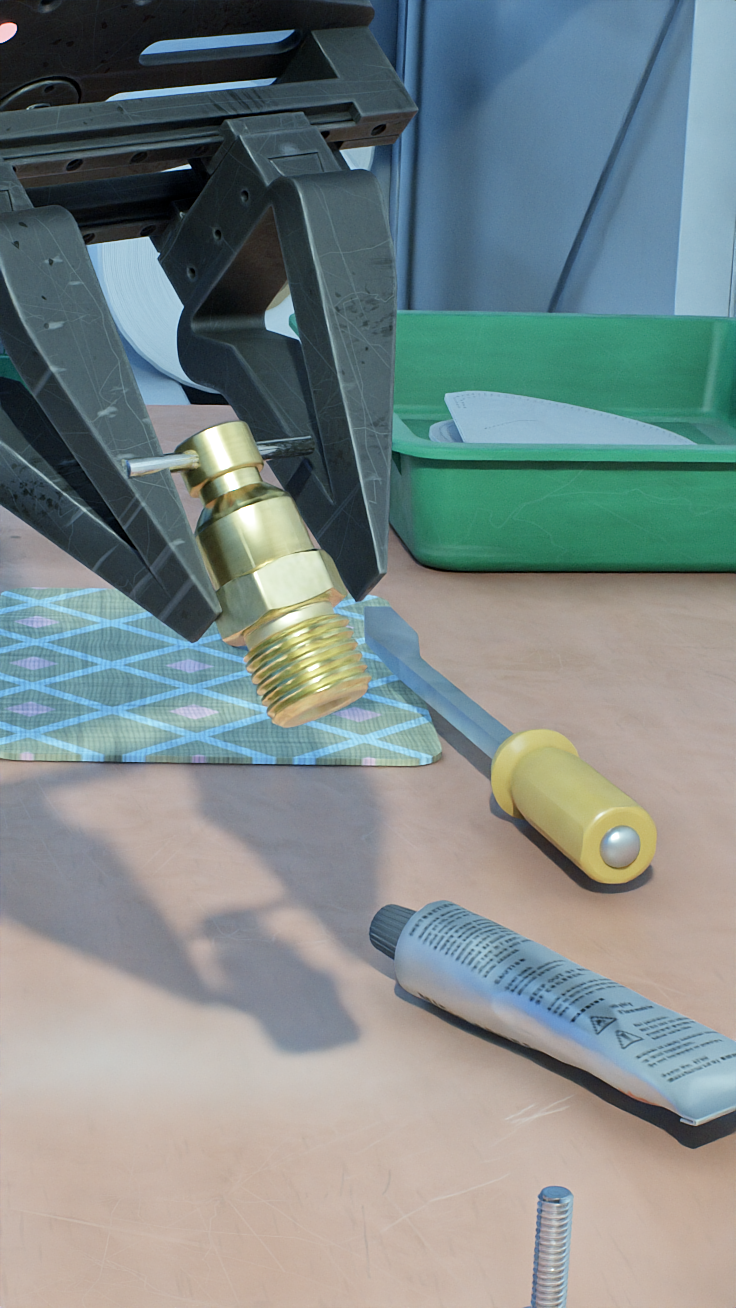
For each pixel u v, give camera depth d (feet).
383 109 1.926
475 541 3.541
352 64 1.935
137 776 2.772
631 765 2.869
